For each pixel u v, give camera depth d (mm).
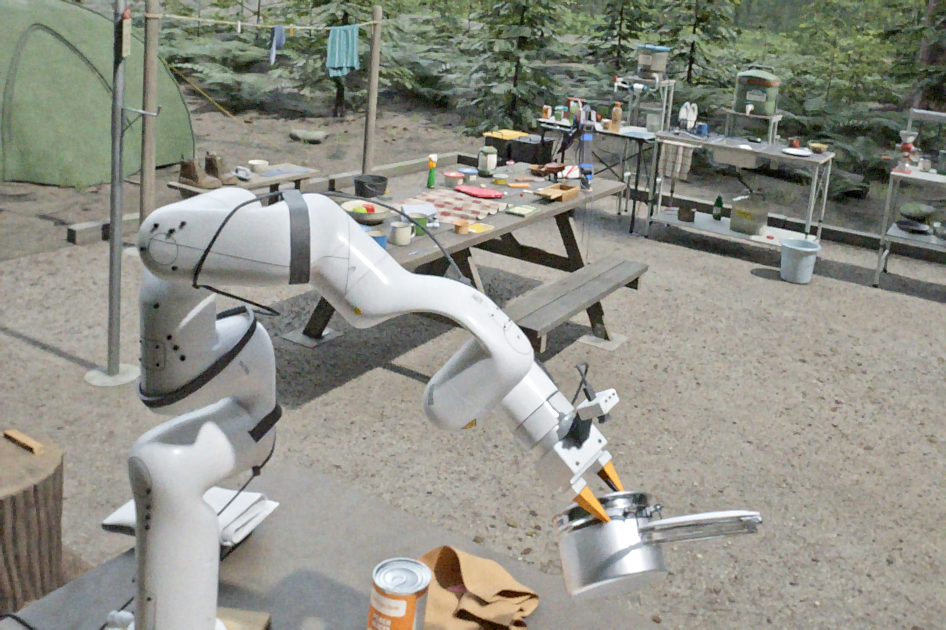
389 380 3991
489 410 971
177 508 1008
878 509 3311
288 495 1463
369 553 1335
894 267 6711
